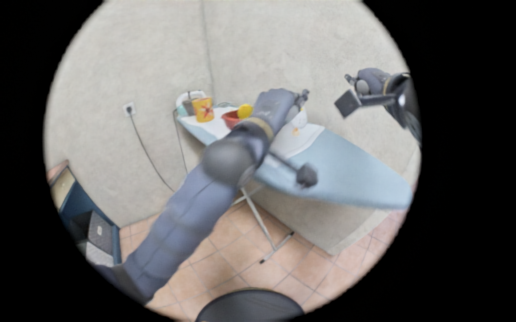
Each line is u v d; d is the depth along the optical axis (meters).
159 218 0.123
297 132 0.363
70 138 0.393
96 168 0.586
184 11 0.607
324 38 0.270
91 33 0.262
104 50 0.400
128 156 0.761
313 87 0.406
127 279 0.063
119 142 0.692
